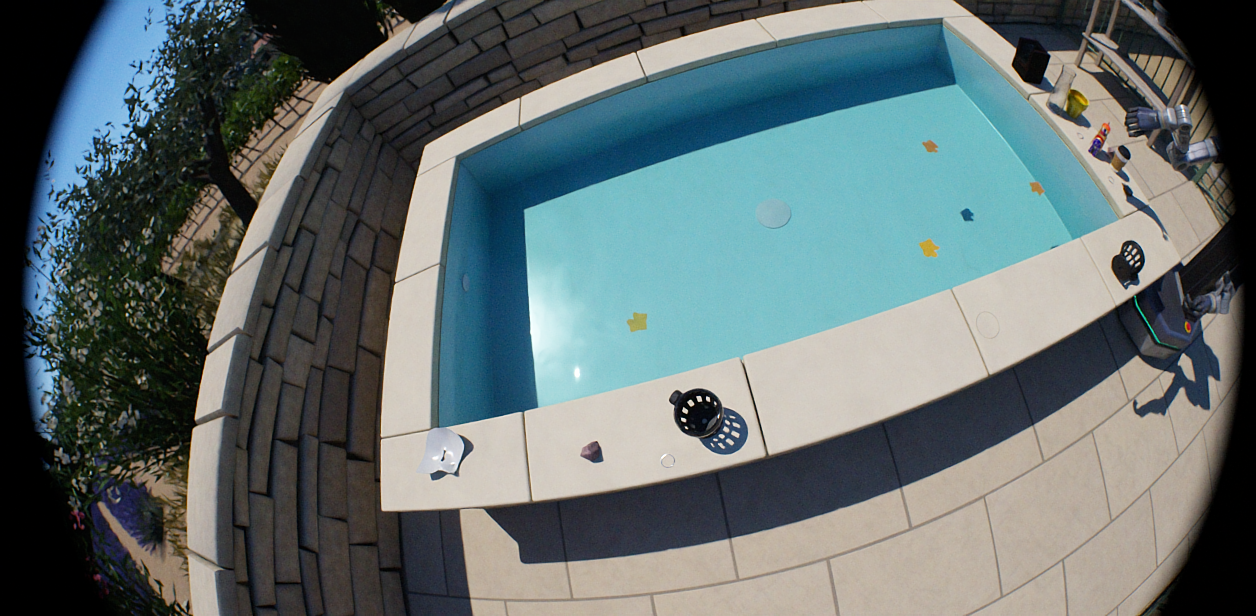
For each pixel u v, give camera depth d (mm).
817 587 1066
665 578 1229
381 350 1879
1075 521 770
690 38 1626
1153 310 720
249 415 1048
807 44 1484
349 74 1986
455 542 1492
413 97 2077
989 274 835
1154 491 595
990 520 940
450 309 1444
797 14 1522
